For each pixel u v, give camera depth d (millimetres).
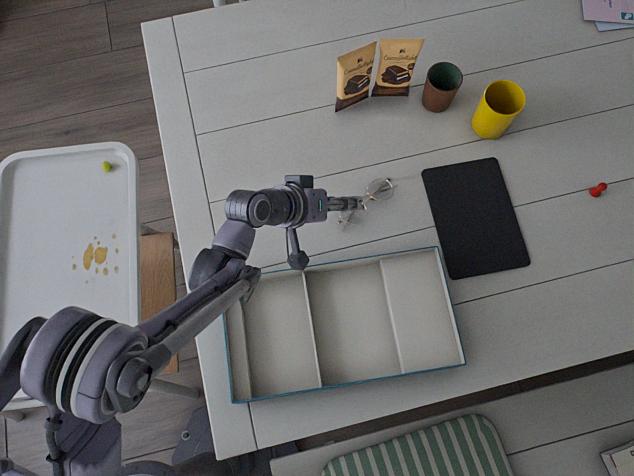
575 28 1112
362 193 997
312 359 897
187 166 1018
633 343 905
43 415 1595
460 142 1029
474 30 1112
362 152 1024
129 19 2056
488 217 975
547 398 1162
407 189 999
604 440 1134
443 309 892
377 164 1016
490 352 902
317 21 1123
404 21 1121
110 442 450
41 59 2001
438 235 965
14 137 1896
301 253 793
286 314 922
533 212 982
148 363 358
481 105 969
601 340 907
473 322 918
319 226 977
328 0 1140
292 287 937
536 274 944
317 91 1069
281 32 1115
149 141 1886
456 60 1089
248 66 1089
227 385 889
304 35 1112
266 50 1101
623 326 914
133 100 1940
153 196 1819
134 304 932
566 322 917
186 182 1007
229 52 1100
